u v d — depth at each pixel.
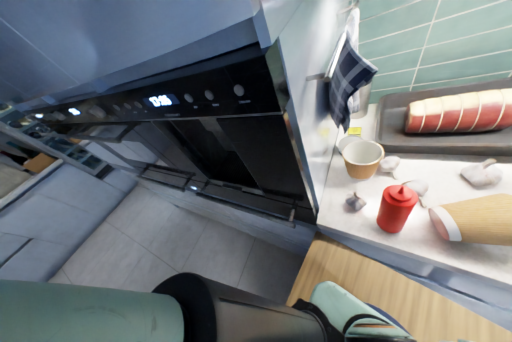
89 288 0.056
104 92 0.547
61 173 2.247
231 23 0.216
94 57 0.395
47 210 2.200
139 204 2.581
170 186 0.954
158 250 1.931
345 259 0.542
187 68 0.346
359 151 0.609
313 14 0.348
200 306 0.082
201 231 1.856
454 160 0.551
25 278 2.155
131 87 0.443
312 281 0.540
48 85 0.644
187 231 1.930
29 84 0.717
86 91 0.669
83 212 2.444
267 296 1.289
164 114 0.461
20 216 2.062
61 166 2.241
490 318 0.607
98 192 2.539
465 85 0.620
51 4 0.328
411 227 0.489
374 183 0.590
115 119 0.640
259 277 1.379
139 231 2.231
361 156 0.621
